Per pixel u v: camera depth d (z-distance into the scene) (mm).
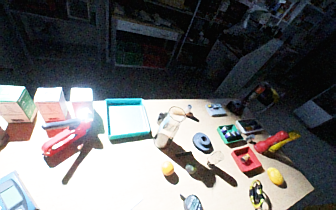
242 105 925
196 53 2979
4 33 1389
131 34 2255
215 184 554
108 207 404
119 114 623
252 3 2248
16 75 1564
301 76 5318
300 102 3774
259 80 3882
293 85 4571
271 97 1771
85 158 468
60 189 396
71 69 1891
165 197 467
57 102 453
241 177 613
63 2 1718
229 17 2360
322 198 1803
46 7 1445
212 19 2236
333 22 3486
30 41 1906
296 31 3434
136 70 2350
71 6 1482
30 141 450
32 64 1723
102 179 444
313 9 3058
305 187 693
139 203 433
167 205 454
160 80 2380
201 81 2807
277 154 789
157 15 1693
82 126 473
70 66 1922
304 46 3997
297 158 2174
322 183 1985
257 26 2266
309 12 3089
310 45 3882
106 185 437
